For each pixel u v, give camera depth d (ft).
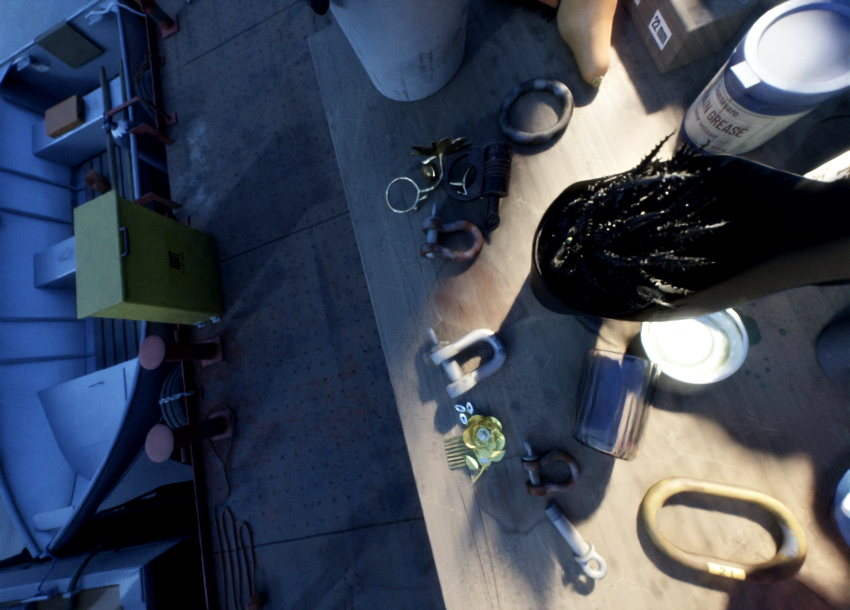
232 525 4.342
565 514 1.020
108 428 6.323
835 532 0.859
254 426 4.517
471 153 1.149
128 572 4.636
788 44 0.801
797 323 0.944
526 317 1.137
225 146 5.444
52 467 6.314
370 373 4.203
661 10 1.055
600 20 1.070
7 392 6.661
